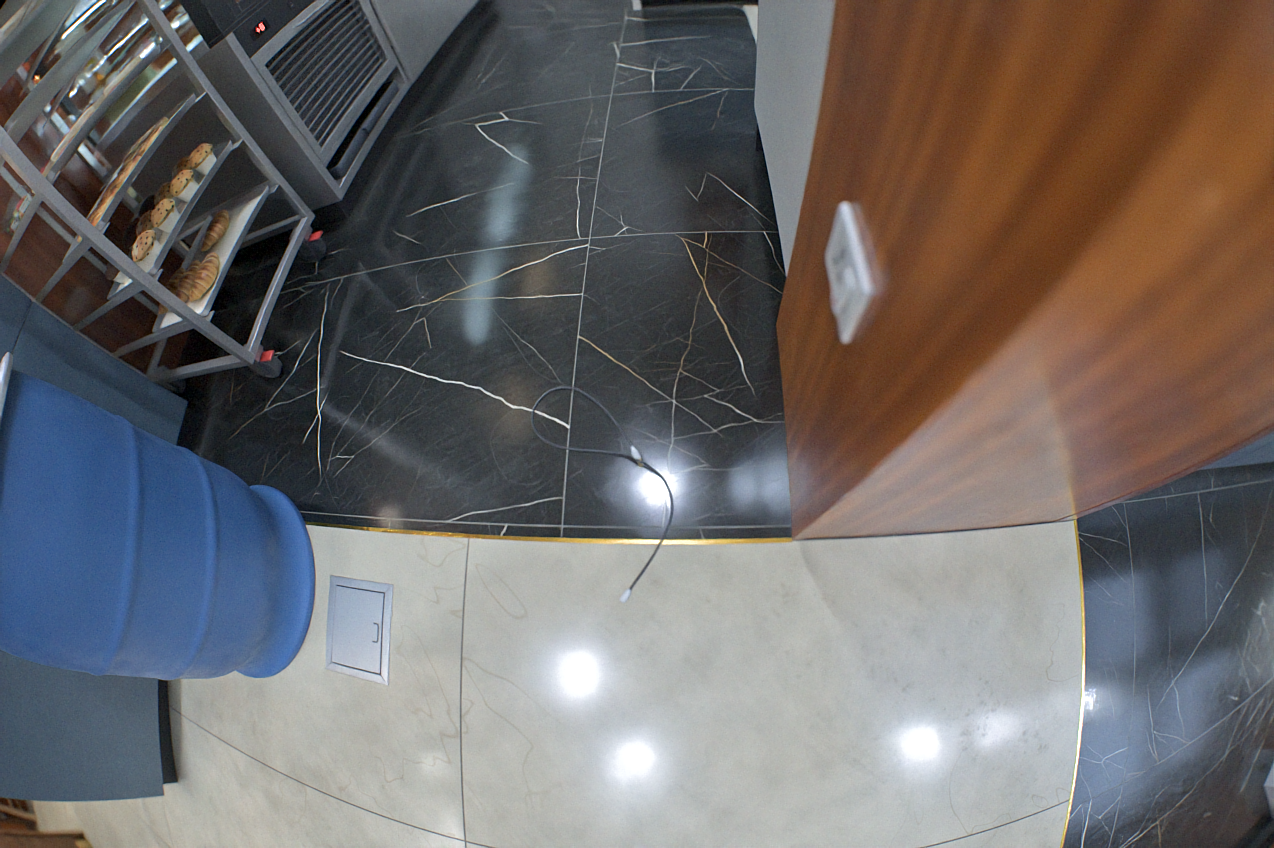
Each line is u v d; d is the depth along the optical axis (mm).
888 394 364
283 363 1043
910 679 698
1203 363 173
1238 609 574
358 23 963
